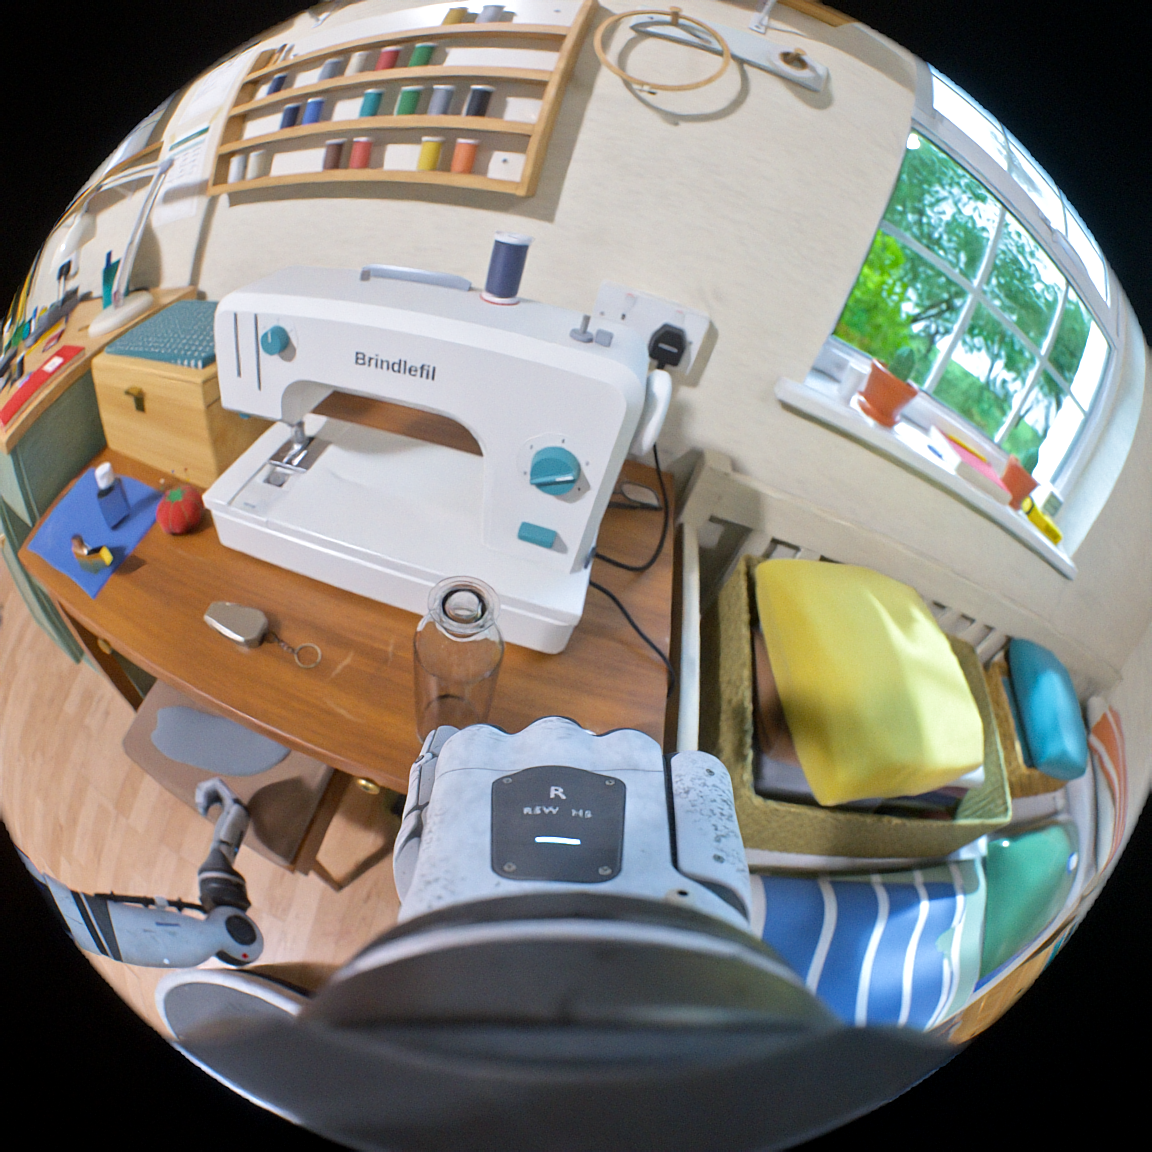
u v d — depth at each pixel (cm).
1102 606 72.6
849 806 56.0
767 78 32.4
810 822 49.8
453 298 34.5
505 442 36.5
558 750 12.0
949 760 46.6
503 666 46.3
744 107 37.2
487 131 44.4
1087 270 27.7
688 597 65.7
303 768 59.2
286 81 32.6
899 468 68.6
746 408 68.3
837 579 62.9
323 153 45.7
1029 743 61.4
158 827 72.7
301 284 32.5
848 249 48.0
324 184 50.2
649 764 11.6
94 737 77.3
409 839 9.9
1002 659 87.2
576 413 33.9
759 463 74.2
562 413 34.1
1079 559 67.3
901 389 58.6
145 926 20.2
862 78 25.8
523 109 41.7
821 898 49.4
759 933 45.5
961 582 74.7
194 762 52.7
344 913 78.3
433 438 67.6
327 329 31.3
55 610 69.9
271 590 44.6
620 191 49.6
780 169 42.7
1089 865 42.0
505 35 31.2
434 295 34.3
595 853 8.1
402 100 38.1
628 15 26.0
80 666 86.8
